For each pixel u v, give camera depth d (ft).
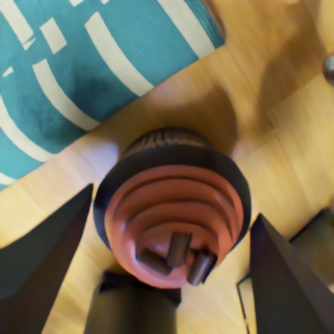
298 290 0.227
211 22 0.326
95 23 0.365
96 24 0.364
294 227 0.494
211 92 0.422
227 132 0.440
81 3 0.373
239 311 0.591
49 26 0.388
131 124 0.449
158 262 0.284
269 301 0.269
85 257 0.556
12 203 0.526
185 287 0.567
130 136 0.456
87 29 0.369
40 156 0.445
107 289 0.539
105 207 0.357
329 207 0.473
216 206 0.305
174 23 0.328
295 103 0.414
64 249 0.276
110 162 0.475
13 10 0.389
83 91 0.378
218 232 0.294
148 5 0.336
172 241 0.276
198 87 0.421
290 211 0.482
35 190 0.509
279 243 0.290
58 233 0.258
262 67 0.401
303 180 0.458
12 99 0.405
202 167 0.331
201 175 0.320
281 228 0.496
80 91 0.378
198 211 0.292
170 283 0.314
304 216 0.484
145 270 0.302
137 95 0.399
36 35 0.395
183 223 0.288
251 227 0.359
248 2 0.371
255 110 0.424
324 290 0.220
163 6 0.328
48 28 0.389
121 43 0.348
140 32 0.340
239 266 0.536
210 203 0.304
